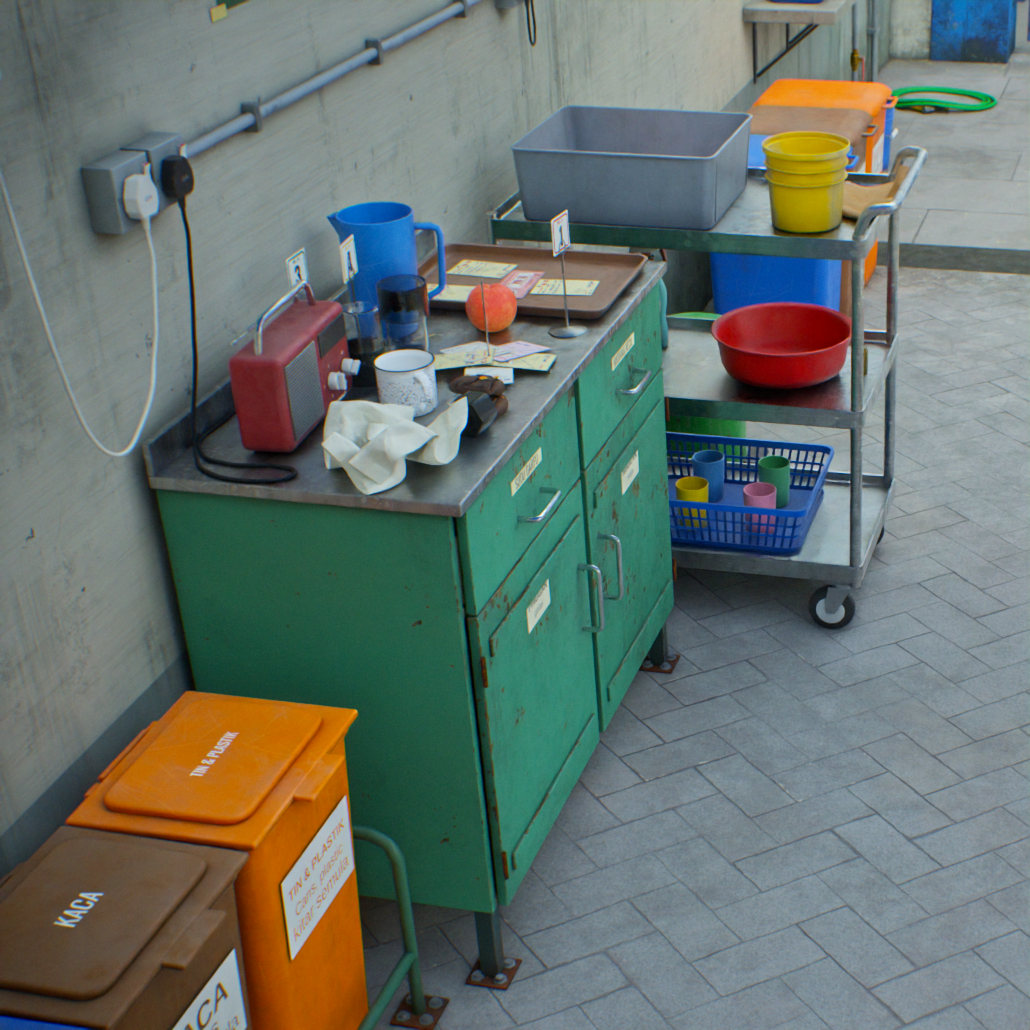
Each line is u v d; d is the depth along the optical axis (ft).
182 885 6.957
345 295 9.874
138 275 8.053
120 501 8.081
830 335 12.416
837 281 16.742
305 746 7.846
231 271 8.851
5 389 7.198
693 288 17.558
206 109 8.483
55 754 7.772
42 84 7.247
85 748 7.993
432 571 8.112
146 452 8.097
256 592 8.390
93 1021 6.349
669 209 11.308
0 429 7.190
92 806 7.489
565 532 9.400
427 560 8.090
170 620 8.597
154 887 6.948
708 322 12.982
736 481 13.301
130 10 7.799
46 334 7.252
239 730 7.914
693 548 12.428
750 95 19.122
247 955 7.630
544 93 12.950
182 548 8.362
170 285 8.320
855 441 11.576
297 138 9.385
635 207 11.352
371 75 10.169
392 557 8.124
